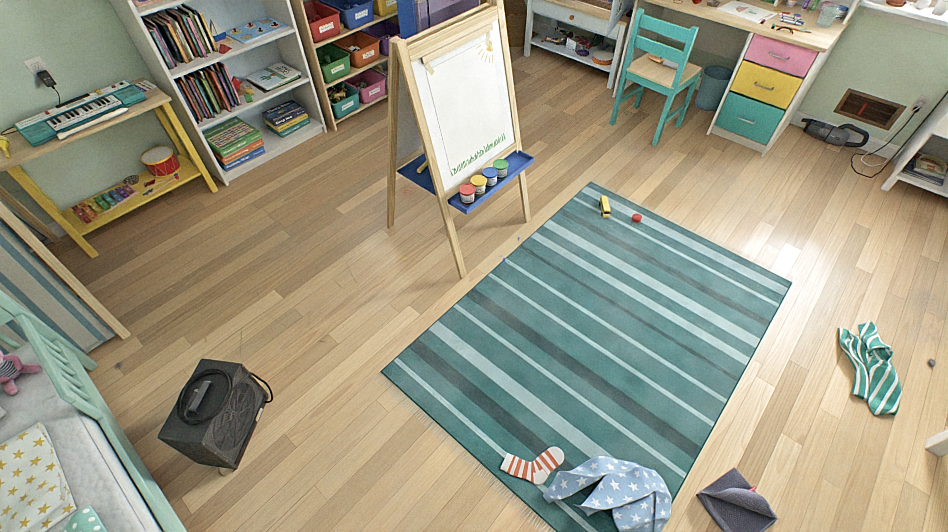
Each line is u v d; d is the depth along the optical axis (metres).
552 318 2.164
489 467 1.731
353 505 1.652
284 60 2.934
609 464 1.697
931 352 2.042
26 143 2.049
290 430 1.829
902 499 1.654
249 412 1.780
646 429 1.822
